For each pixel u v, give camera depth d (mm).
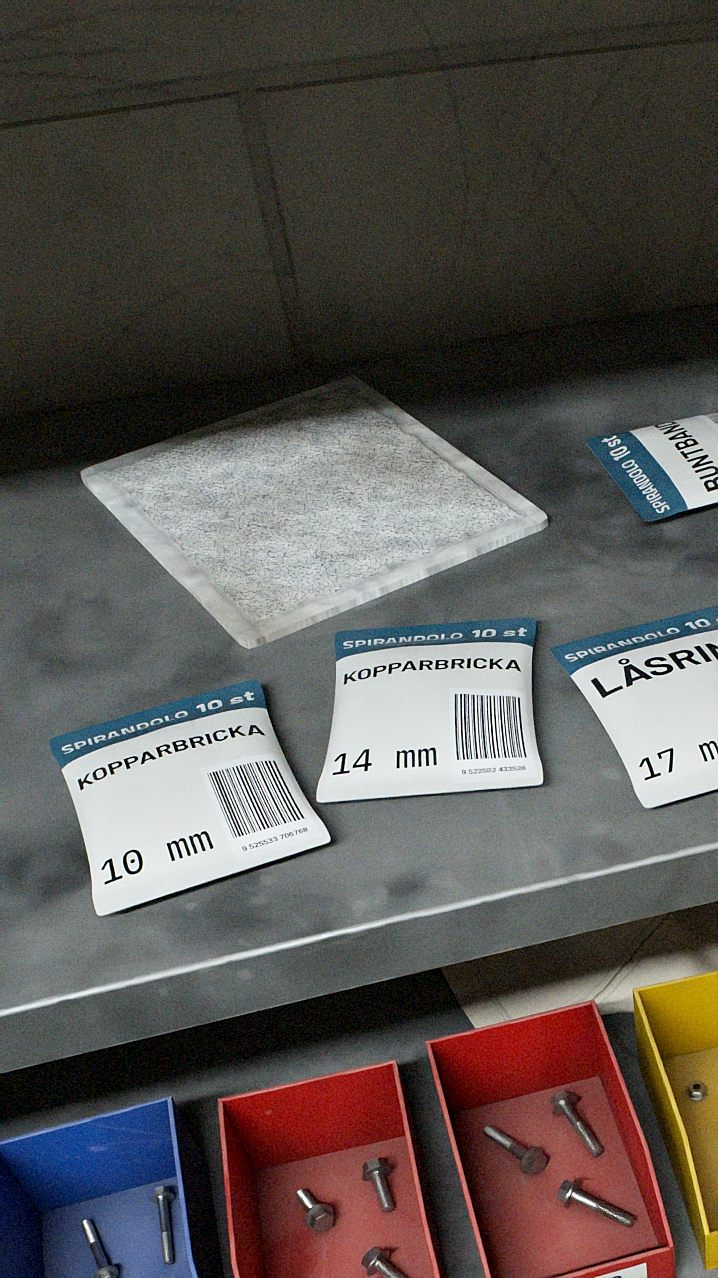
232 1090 896
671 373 751
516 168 723
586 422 717
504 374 752
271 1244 820
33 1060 484
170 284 711
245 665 585
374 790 523
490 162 717
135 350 729
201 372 749
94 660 589
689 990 862
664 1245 793
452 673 556
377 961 502
